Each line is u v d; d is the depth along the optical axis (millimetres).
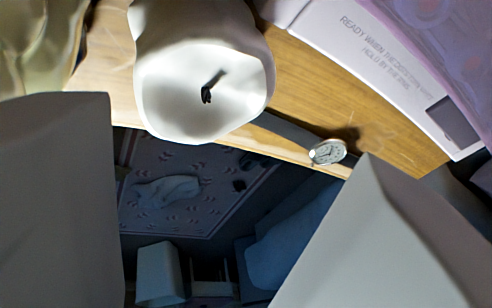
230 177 1718
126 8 121
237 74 120
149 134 1286
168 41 96
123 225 2124
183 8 99
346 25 96
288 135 244
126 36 139
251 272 2117
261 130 241
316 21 95
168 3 106
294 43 155
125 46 146
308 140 250
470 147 174
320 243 52
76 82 165
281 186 1868
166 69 111
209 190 1833
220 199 1953
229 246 2775
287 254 1746
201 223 2261
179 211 2045
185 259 2970
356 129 241
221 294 2907
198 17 96
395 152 273
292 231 1690
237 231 2480
